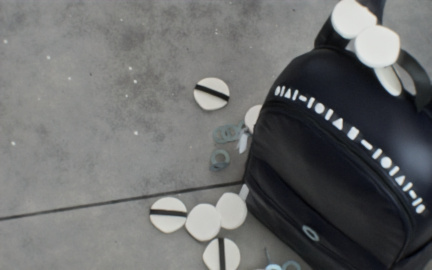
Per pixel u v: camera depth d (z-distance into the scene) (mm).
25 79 1987
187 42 2018
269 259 1849
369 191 1573
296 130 1607
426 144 1542
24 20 2028
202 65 2002
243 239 1889
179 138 1952
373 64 1488
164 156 1939
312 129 1583
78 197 1910
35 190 1913
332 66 1580
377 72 1523
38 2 2041
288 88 1609
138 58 2005
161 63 2002
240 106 1975
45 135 1949
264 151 1731
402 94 1560
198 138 1952
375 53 1492
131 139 1949
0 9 2035
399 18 2043
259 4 2048
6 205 1903
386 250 1667
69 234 1887
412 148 1538
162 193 1915
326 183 1624
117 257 1874
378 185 1559
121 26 2027
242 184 1915
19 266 1865
